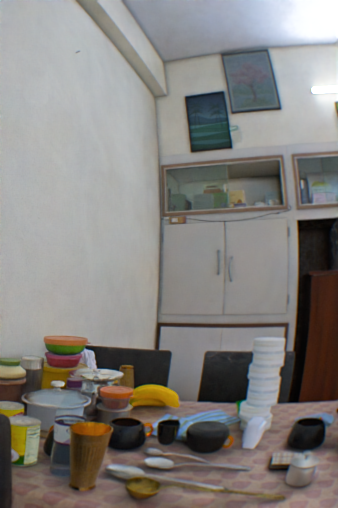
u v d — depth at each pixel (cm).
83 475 64.9
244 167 267.5
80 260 183.8
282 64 238.8
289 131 233.9
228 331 242.9
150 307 266.6
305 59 225.2
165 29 260.6
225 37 251.3
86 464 64.9
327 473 46.3
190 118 285.4
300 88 228.5
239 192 283.2
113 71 235.8
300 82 228.5
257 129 251.0
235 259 249.1
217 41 259.3
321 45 214.7
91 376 122.0
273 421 88.5
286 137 235.3
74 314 177.7
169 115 298.6
